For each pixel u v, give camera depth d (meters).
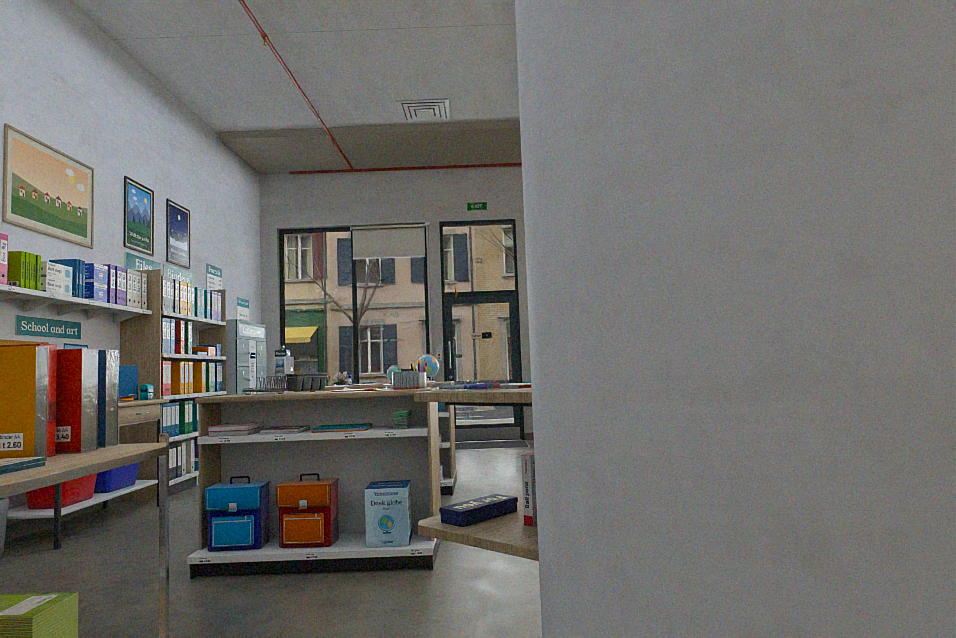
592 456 0.894
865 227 0.708
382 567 3.304
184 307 6.113
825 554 0.699
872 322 0.700
